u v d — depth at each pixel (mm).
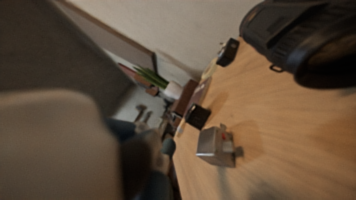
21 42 1051
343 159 76
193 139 268
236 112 172
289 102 115
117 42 870
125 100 3237
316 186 79
